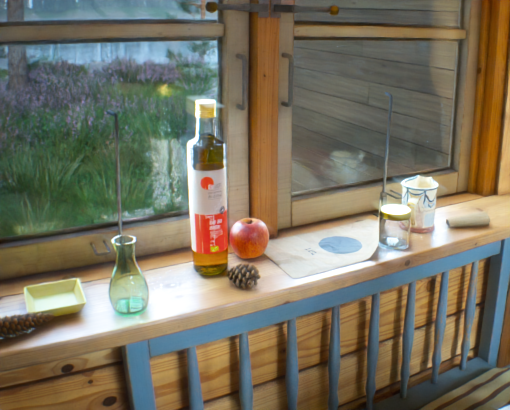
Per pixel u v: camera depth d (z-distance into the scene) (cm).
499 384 128.8
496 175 139.2
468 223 116.4
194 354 94.2
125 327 73.2
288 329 105.9
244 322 98.6
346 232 111.5
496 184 139.8
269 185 104.1
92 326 72.4
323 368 118.5
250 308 84.3
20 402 81.2
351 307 119.6
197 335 93.4
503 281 140.9
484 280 145.3
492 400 123.4
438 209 127.4
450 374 139.9
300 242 105.3
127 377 87.8
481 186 138.3
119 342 72.7
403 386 129.1
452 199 134.8
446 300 130.5
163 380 96.4
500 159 137.6
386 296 125.1
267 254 99.2
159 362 95.3
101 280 85.6
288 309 103.7
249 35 99.4
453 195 139.2
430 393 132.1
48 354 67.0
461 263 130.5
